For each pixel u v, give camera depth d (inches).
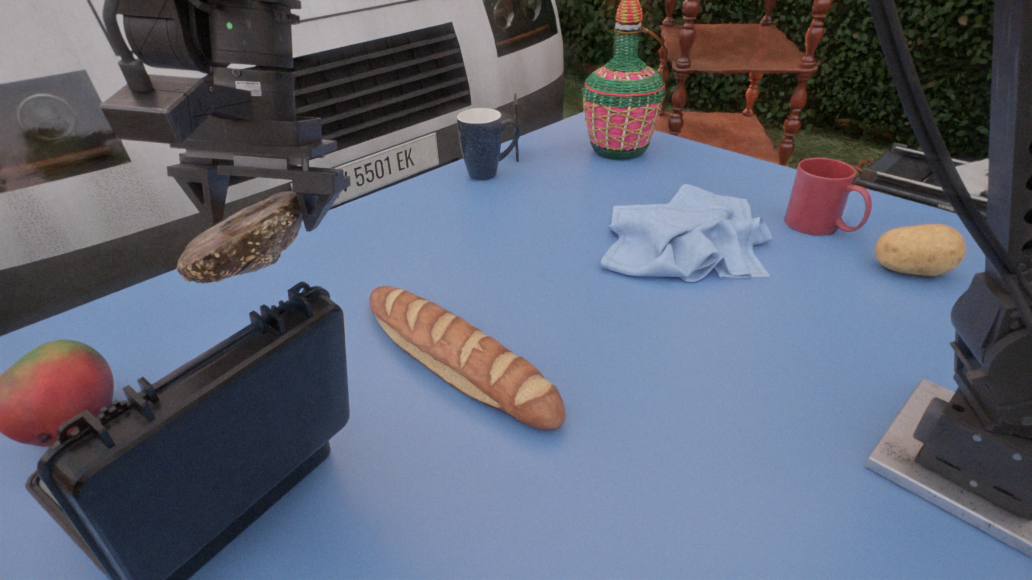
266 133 17.42
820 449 23.73
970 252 35.04
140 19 16.96
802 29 132.52
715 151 48.61
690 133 93.03
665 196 42.31
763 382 26.87
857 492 22.07
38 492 20.33
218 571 20.38
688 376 27.34
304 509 22.26
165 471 15.05
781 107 154.54
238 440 16.90
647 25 155.50
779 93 139.60
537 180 45.23
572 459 23.72
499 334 30.29
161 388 14.90
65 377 24.19
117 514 14.39
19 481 23.79
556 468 23.38
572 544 20.74
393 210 41.96
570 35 175.27
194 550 17.65
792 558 20.07
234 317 32.24
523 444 24.42
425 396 26.86
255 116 17.46
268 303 33.20
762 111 143.71
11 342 31.12
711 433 24.57
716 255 33.38
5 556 21.15
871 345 28.67
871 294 32.01
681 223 37.67
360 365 28.72
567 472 23.21
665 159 47.64
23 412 22.99
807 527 20.98
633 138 46.15
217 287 34.69
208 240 18.52
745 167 45.86
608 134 46.15
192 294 34.19
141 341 30.81
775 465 23.17
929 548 20.22
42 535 21.77
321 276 35.28
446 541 20.99
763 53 77.77
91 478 13.25
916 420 24.01
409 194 43.98
